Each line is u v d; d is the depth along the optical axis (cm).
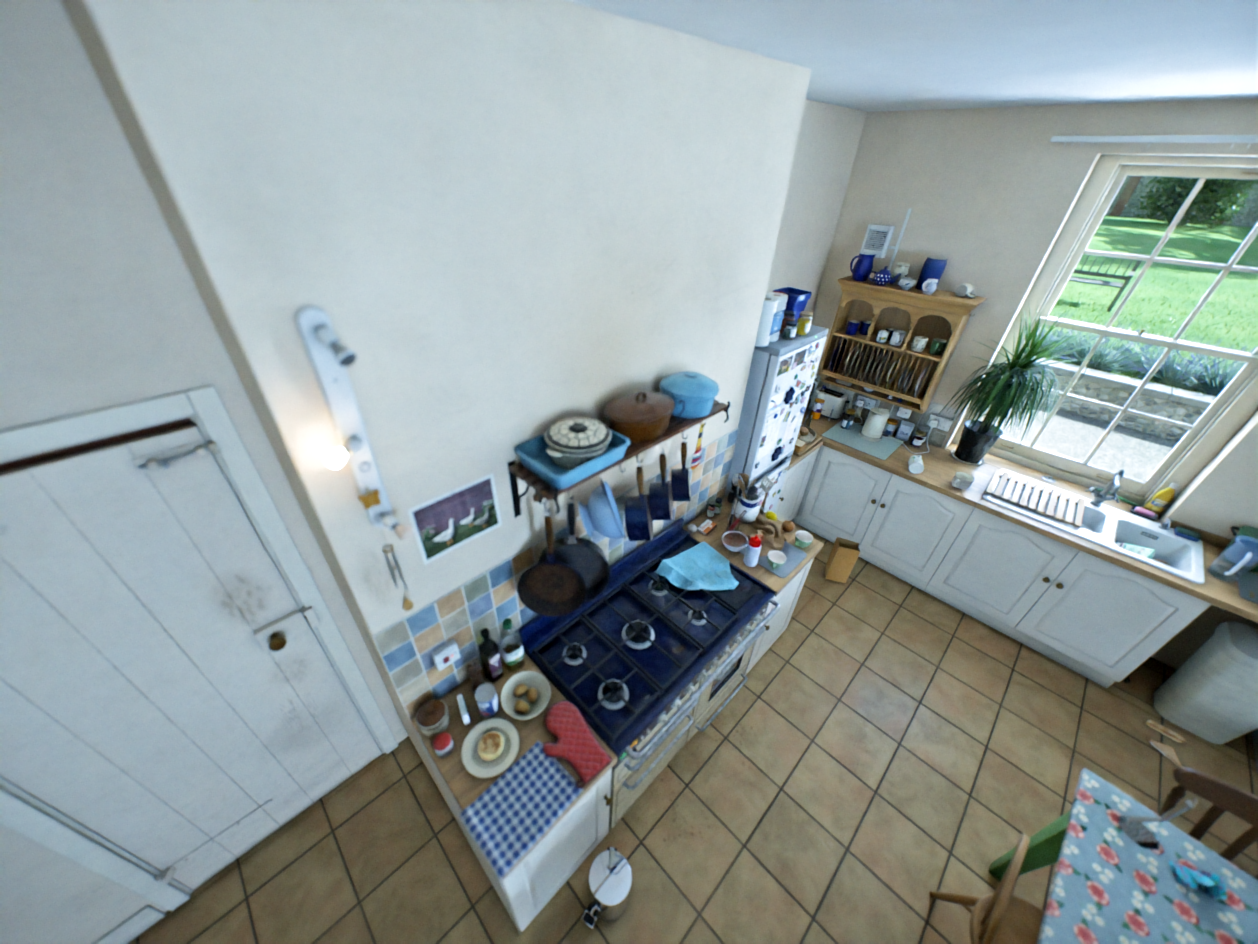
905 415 354.8
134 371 116.2
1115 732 263.6
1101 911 142.6
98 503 122.2
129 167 101.8
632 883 203.3
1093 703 277.7
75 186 97.8
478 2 93.0
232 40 72.9
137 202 104.7
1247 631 245.4
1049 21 108.0
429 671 168.0
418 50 89.6
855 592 344.7
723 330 208.0
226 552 149.0
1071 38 121.3
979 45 131.2
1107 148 239.0
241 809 196.3
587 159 124.7
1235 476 249.9
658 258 159.7
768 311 226.0
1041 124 252.0
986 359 308.6
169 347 118.8
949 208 292.9
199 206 78.2
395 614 146.4
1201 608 237.8
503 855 138.4
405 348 112.6
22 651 124.4
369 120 89.0
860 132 309.6
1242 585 237.9
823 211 320.5
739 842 216.6
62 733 138.9
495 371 133.4
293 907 194.0
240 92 75.9
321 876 202.5
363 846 211.6
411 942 186.3
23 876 148.4
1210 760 252.4
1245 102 206.5
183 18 68.8
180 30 69.1
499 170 109.9
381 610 141.8
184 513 136.5
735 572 237.0
